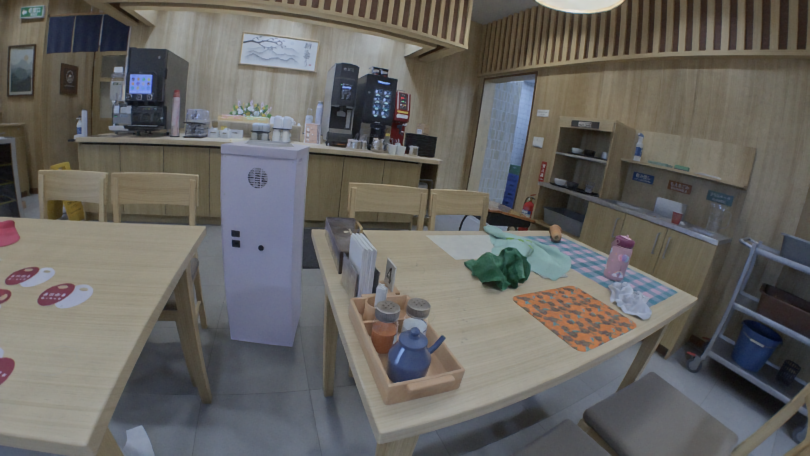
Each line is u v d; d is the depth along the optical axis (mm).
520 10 3287
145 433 708
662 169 1851
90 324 353
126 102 2383
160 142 2271
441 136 4352
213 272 1893
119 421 719
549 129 3089
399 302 578
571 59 2662
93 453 195
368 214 3213
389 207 1549
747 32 1125
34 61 2118
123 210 2309
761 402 900
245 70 3214
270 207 1173
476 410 367
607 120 2041
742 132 1297
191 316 822
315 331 1519
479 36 4088
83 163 2045
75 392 237
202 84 3079
